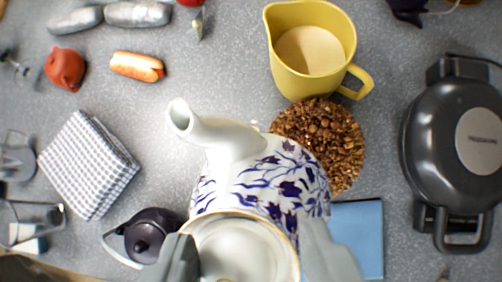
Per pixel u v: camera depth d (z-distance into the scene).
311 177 0.190
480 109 0.343
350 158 0.359
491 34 0.470
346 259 0.087
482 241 0.339
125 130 0.530
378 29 0.500
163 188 0.504
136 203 0.506
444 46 0.480
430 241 0.433
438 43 0.482
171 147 0.514
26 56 0.600
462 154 0.338
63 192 0.449
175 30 0.549
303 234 0.108
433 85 0.382
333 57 0.425
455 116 0.349
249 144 0.186
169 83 0.533
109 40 0.568
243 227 0.136
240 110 0.508
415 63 0.482
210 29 0.540
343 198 0.465
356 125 0.384
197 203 0.163
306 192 0.174
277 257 0.135
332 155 0.354
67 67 0.508
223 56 0.528
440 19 0.488
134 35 0.560
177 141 0.514
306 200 0.169
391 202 0.454
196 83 0.526
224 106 0.513
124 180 0.489
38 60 0.591
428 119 0.362
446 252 0.343
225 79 0.520
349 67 0.358
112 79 0.551
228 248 0.123
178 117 0.136
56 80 0.511
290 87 0.411
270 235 0.136
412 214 0.445
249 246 0.125
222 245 0.125
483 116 0.341
